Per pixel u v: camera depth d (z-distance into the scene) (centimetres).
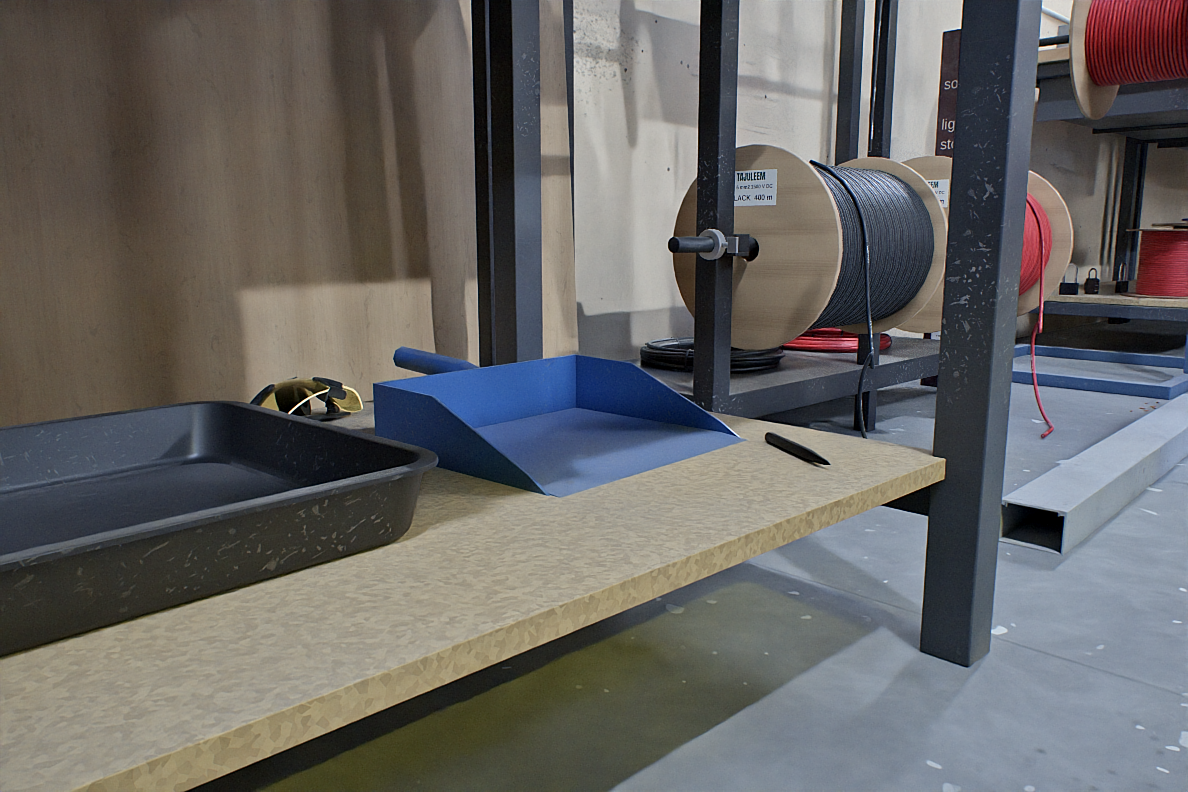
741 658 79.6
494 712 70.6
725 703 72.0
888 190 142.7
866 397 169.3
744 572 99.8
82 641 42.4
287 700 37.0
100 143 100.2
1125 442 138.5
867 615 88.6
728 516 61.1
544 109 144.1
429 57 128.8
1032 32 70.5
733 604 91.2
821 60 218.4
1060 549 106.4
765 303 133.7
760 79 202.8
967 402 74.9
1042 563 102.5
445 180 132.0
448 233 133.0
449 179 132.5
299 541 50.2
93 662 40.3
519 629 44.8
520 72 110.5
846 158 216.4
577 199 169.0
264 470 70.2
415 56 127.2
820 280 126.7
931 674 76.7
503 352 117.6
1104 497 115.6
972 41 71.1
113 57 100.6
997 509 77.7
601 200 173.3
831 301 132.6
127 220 102.7
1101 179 365.3
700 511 62.2
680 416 88.7
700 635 84.2
